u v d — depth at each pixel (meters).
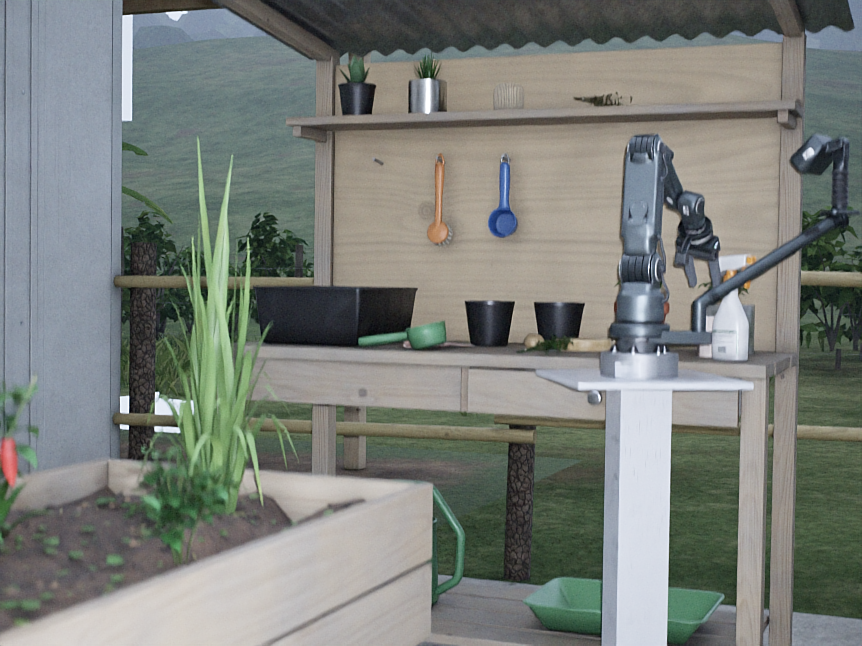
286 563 1.480
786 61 3.158
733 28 3.286
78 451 4.857
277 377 3.134
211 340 1.743
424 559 1.857
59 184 4.716
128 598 1.203
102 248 4.958
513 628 3.084
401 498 1.776
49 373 4.692
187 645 1.295
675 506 6.027
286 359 3.124
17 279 4.522
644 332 2.493
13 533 1.701
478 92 3.466
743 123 3.214
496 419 4.466
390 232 3.571
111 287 5.012
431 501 1.876
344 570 1.619
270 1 3.294
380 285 3.587
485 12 3.243
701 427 4.208
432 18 3.322
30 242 4.574
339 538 1.603
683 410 2.754
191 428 1.774
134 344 5.070
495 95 3.314
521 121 3.311
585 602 3.239
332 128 3.533
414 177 3.540
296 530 1.526
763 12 3.140
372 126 3.478
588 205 3.364
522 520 4.510
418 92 3.370
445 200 3.509
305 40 3.469
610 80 3.334
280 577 1.468
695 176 3.261
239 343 1.798
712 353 2.851
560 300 3.399
